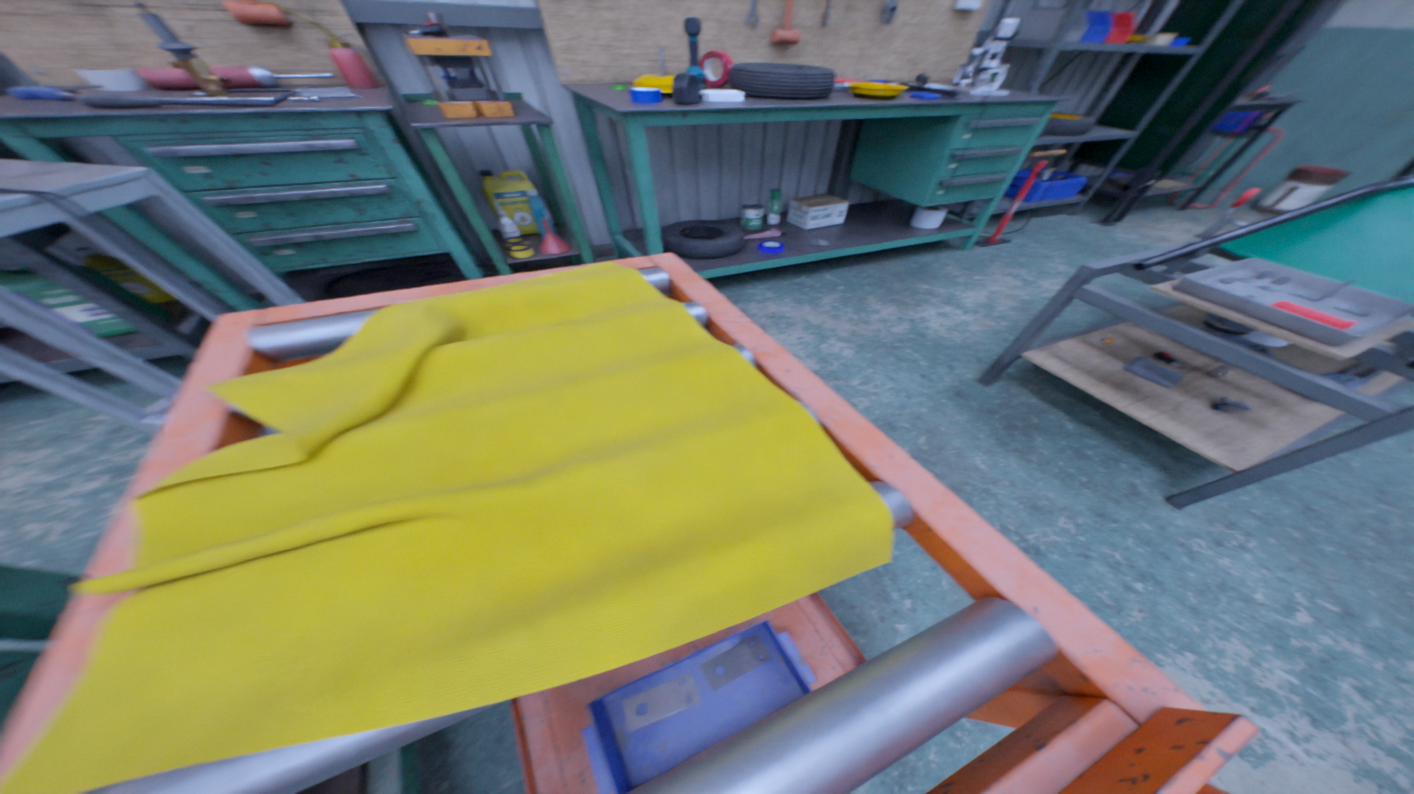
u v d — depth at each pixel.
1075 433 1.371
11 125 0.899
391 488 0.316
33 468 1.127
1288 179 3.098
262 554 0.242
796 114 1.422
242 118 1.023
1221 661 0.882
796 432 0.344
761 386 0.389
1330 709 0.825
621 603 0.234
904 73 2.015
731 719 0.631
